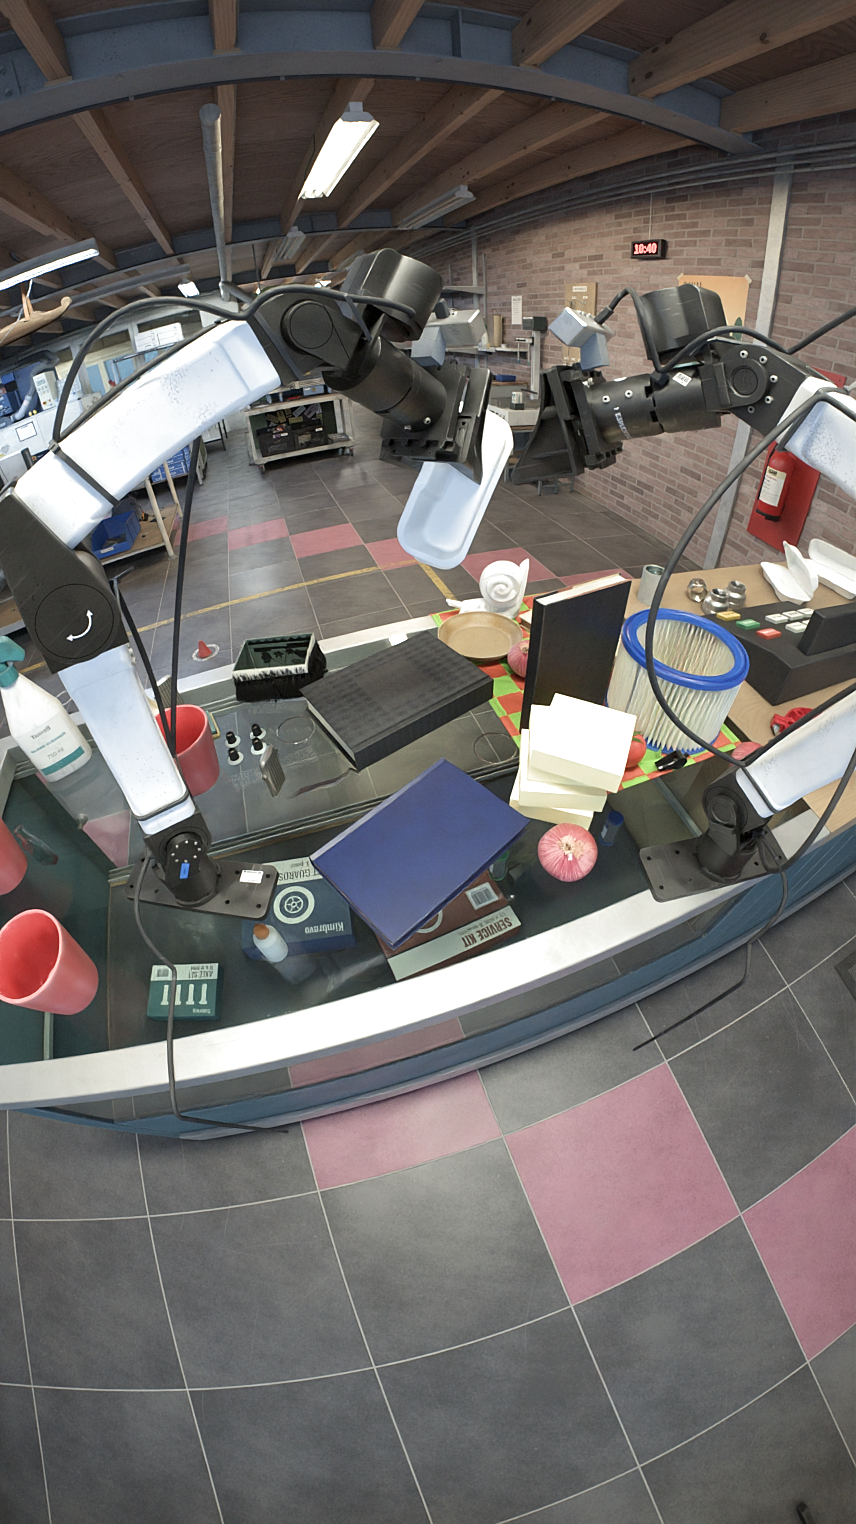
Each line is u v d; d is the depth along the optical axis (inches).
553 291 123.31
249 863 22.84
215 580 127.66
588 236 96.41
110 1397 21.72
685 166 57.84
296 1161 41.55
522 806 23.63
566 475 15.63
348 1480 18.29
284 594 117.53
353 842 22.58
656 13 21.79
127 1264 32.39
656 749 26.16
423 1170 40.67
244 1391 24.27
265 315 9.28
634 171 69.27
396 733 26.64
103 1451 17.54
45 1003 15.84
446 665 29.86
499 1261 33.76
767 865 14.76
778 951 51.69
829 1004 45.80
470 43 30.58
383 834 22.76
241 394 10.53
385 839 22.57
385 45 28.72
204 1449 19.42
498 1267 33.34
